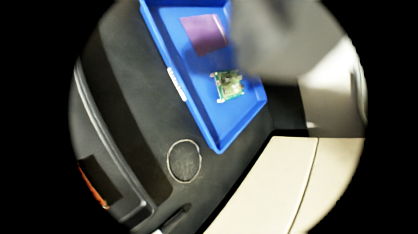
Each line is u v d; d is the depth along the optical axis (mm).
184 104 202
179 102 197
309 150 245
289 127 375
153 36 168
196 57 220
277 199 186
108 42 137
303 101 337
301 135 360
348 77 244
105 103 134
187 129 202
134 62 158
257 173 250
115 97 142
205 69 232
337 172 176
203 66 229
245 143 298
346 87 255
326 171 188
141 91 162
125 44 151
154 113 171
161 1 171
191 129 207
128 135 148
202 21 235
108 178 126
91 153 118
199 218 202
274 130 403
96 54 128
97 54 129
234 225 174
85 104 118
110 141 116
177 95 195
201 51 228
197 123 208
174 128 188
